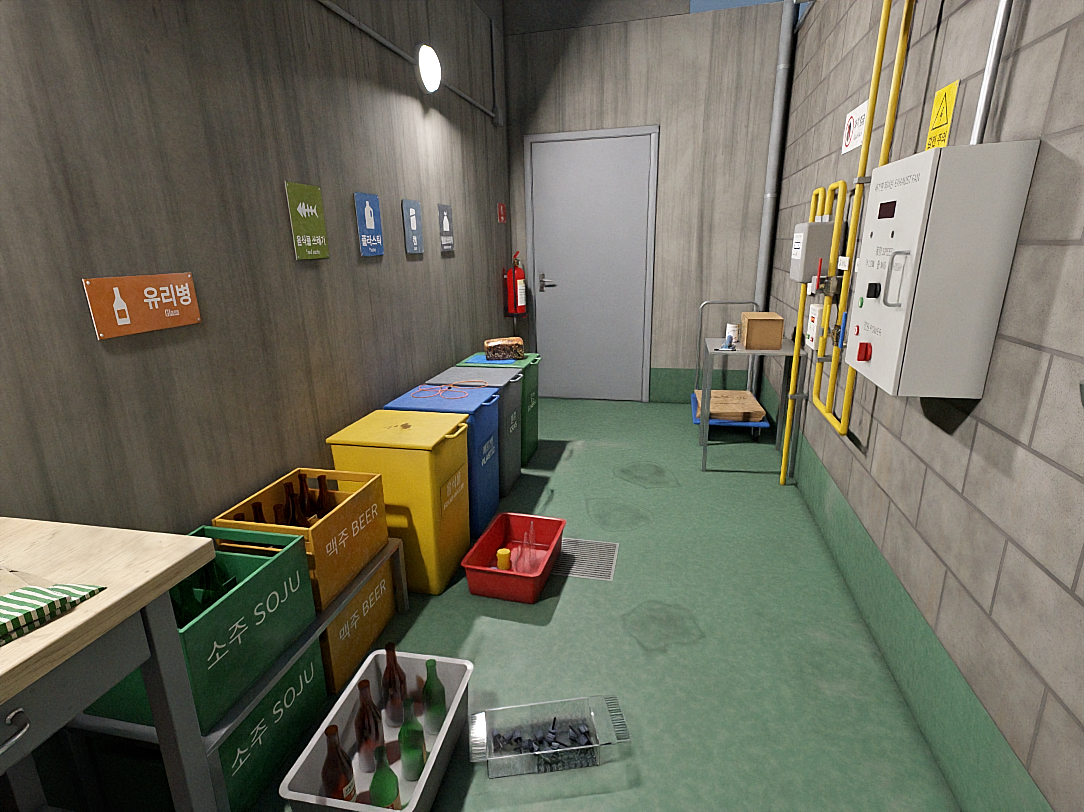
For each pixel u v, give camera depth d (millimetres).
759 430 3738
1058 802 1050
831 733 1570
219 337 1695
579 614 2073
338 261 2269
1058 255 1098
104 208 1352
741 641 1921
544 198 4473
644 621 2028
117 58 1374
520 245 4620
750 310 4344
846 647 1888
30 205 1205
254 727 1396
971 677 1332
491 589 2163
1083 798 992
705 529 2652
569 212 4458
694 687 1731
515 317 4803
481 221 3901
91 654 831
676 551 2472
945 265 1268
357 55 2350
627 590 2207
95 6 1324
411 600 2180
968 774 1338
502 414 2879
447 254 3344
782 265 3814
